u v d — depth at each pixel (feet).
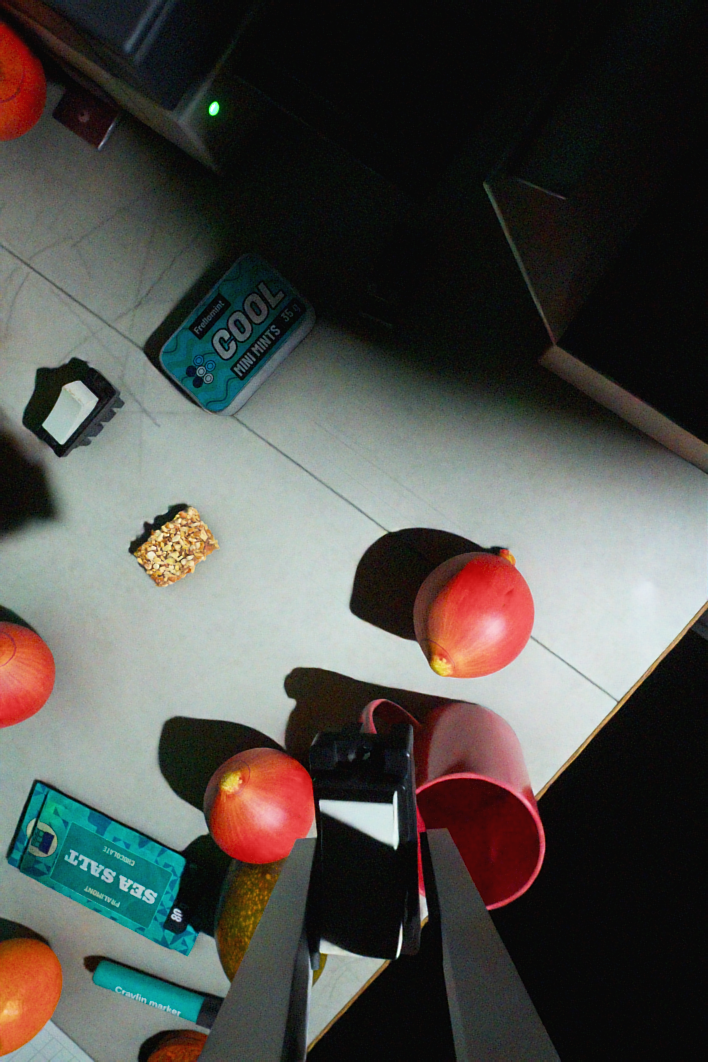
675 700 4.234
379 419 1.328
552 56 1.179
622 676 1.329
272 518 1.382
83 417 1.297
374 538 1.359
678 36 0.759
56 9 0.886
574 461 1.289
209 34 0.982
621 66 0.618
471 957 0.383
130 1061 1.605
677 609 1.298
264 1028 0.340
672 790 4.309
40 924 1.587
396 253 1.191
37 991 1.433
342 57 1.057
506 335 1.276
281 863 1.377
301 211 1.296
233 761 1.294
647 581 1.299
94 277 1.366
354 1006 4.817
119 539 1.432
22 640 1.337
